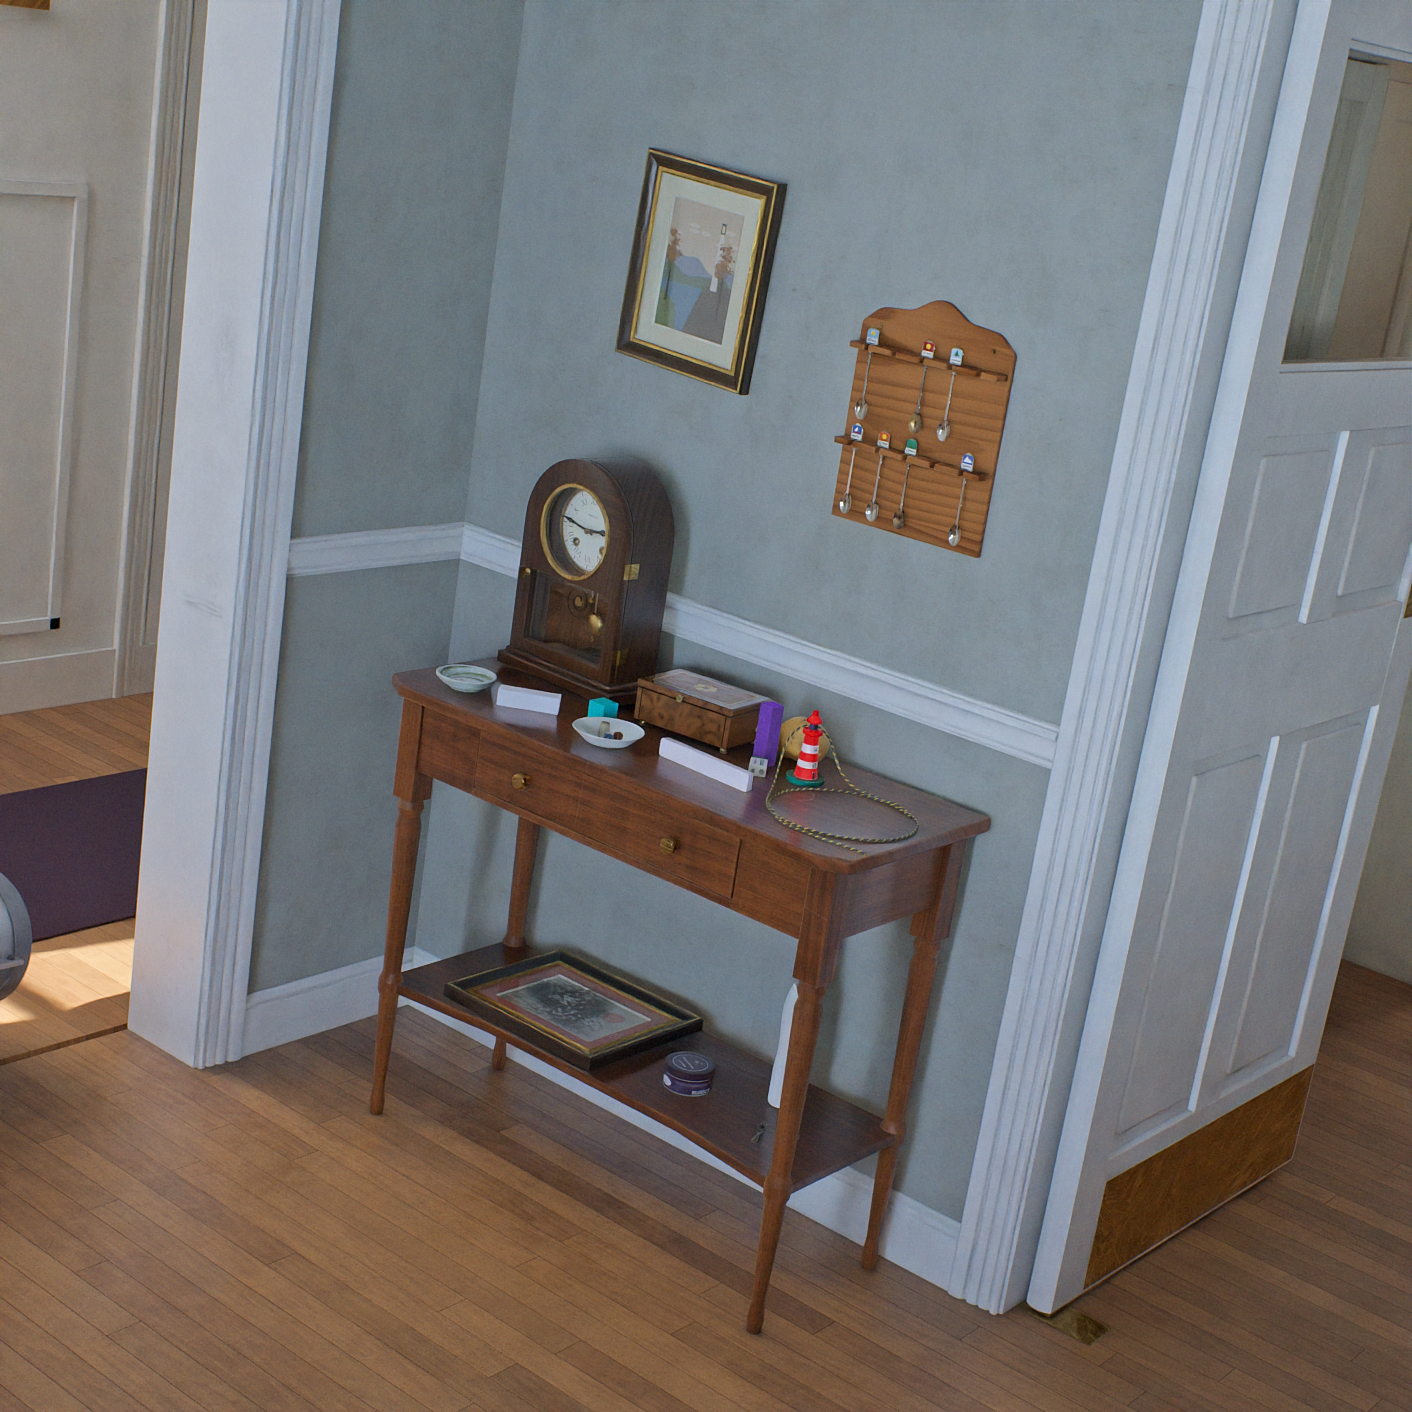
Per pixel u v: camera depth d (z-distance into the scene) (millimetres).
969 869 3371
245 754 3689
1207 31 2939
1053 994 3299
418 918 4159
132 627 5629
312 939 3958
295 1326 3134
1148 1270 3638
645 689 3463
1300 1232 3841
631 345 3627
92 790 4992
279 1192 3473
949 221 3246
